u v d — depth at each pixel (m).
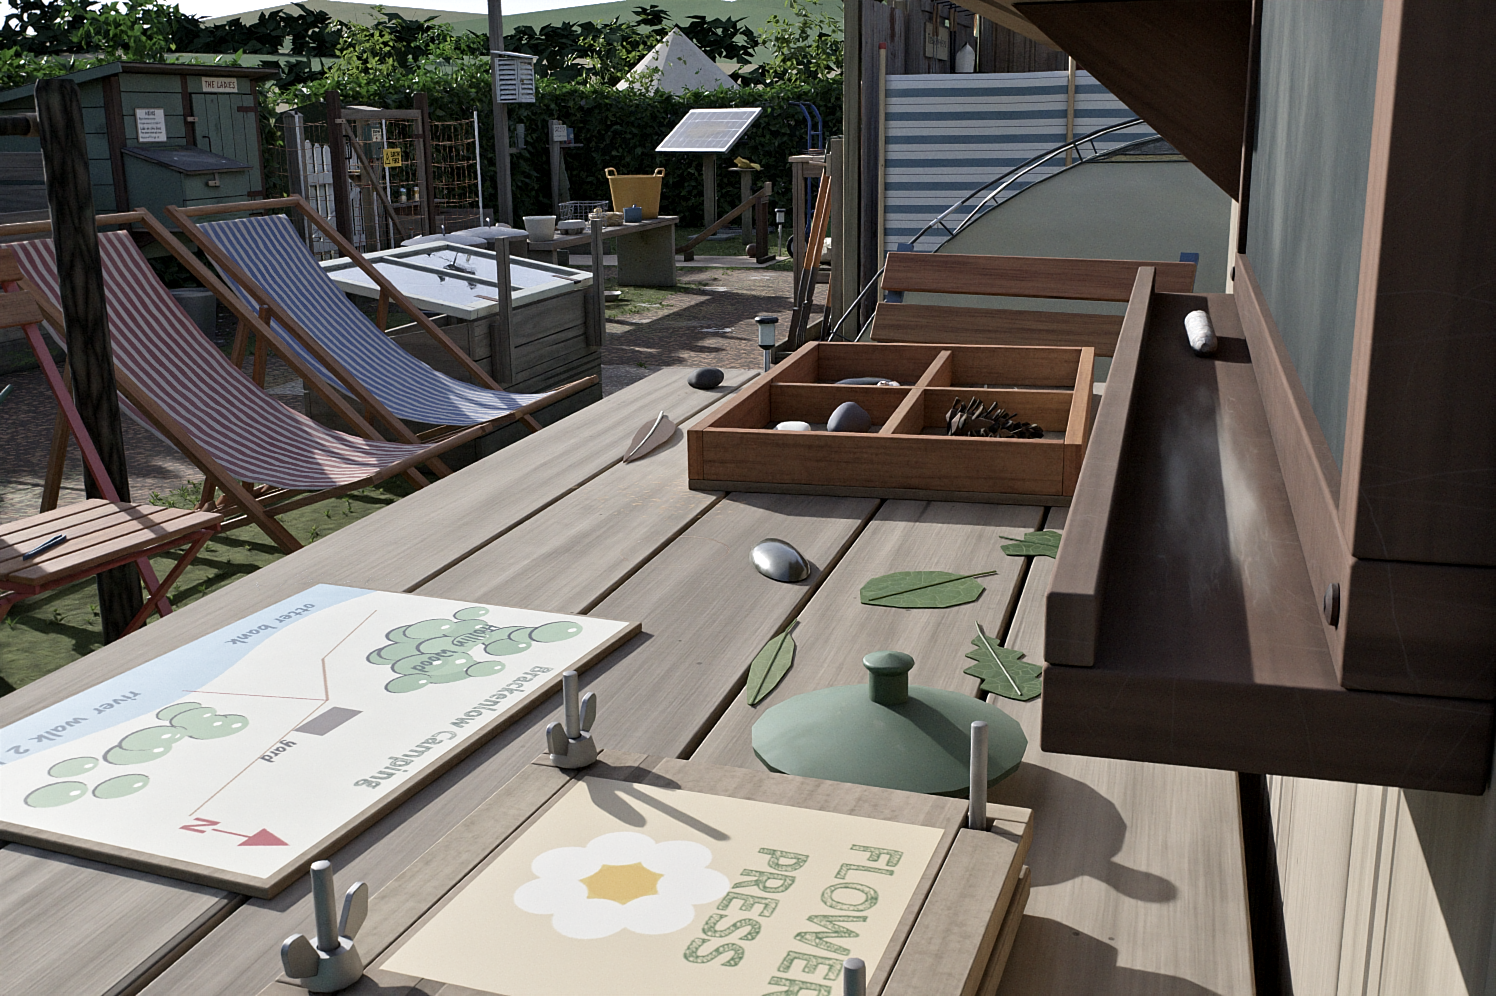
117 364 3.225
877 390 1.248
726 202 14.408
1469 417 0.204
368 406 3.637
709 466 1.073
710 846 0.474
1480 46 0.192
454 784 0.607
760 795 0.510
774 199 14.241
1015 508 1.017
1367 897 0.326
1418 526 0.209
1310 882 0.437
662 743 0.643
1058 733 0.232
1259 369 0.451
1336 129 0.304
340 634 0.770
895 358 1.453
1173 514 0.314
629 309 8.305
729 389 1.478
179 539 2.270
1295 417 0.316
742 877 0.454
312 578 0.884
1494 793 0.213
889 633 0.775
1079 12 0.773
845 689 0.614
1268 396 0.404
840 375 1.471
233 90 7.916
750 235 12.463
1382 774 0.219
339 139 8.037
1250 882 0.673
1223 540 0.295
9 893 0.526
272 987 0.401
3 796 0.589
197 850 0.543
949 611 0.808
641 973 0.404
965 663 0.731
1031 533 0.952
